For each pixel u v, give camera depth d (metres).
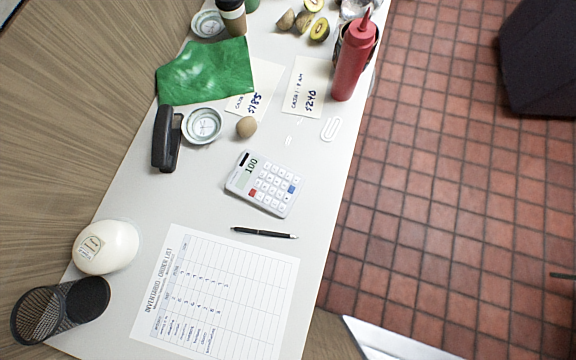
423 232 1.350
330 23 0.589
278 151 0.503
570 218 1.332
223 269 0.443
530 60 1.329
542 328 1.199
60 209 0.417
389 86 1.618
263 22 0.601
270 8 0.613
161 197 0.489
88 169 0.447
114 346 0.419
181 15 0.567
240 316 0.420
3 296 0.370
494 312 1.228
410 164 1.464
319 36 0.541
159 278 0.444
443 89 1.590
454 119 1.528
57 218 0.417
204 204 0.480
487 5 1.762
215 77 0.560
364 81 0.539
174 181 0.497
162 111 0.476
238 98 0.539
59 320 0.346
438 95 1.580
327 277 1.312
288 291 0.427
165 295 0.436
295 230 0.457
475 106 1.545
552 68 1.206
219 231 0.464
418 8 1.788
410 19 1.764
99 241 0.407
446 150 1.474
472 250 1.312
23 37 0.306
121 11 0.421
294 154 0.499
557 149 1.441
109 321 0.430
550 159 1.428
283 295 0.426
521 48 1.391
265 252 0.447
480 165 1.440
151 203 0.486
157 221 0.475
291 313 0.419
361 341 1.217
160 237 0.467
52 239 0.419
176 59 0.531
